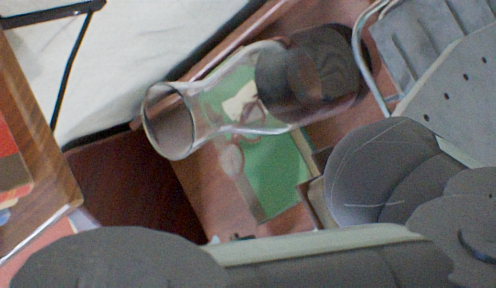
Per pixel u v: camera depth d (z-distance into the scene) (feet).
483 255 0.262
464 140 1.550
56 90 3.371
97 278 0.232
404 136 0.397
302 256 0.253
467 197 0.291
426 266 0.254
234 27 3.740
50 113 3.626
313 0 3.332
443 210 0.283
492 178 0.371
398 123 0.408
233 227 3.996
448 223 0.277
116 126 4.409
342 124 3.390
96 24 2.903
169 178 4.300
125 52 3.338
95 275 0.233
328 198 0.412
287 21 3.451
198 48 3.779
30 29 2.670
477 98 1.623
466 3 2.092
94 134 4.344
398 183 0.382
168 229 4.183
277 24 3.491
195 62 3.975
